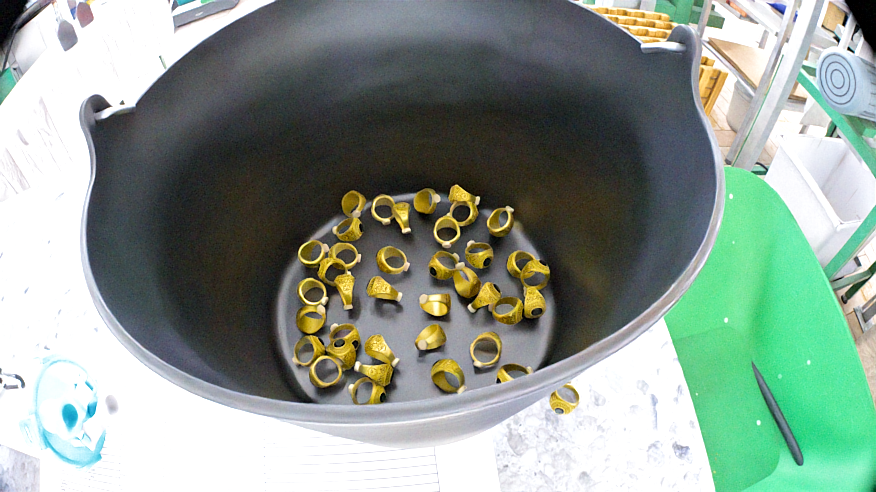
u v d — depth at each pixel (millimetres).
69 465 247
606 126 282
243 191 335
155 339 159
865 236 753
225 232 319
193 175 279
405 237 423
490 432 325
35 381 236
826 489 536
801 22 589
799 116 2003
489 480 304
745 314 893
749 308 888
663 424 317
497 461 312
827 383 646
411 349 360
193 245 276
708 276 897
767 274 849
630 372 345
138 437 317
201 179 288
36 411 227
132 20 1577
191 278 261
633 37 231
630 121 258
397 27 323
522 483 301
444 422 135
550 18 278
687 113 200
